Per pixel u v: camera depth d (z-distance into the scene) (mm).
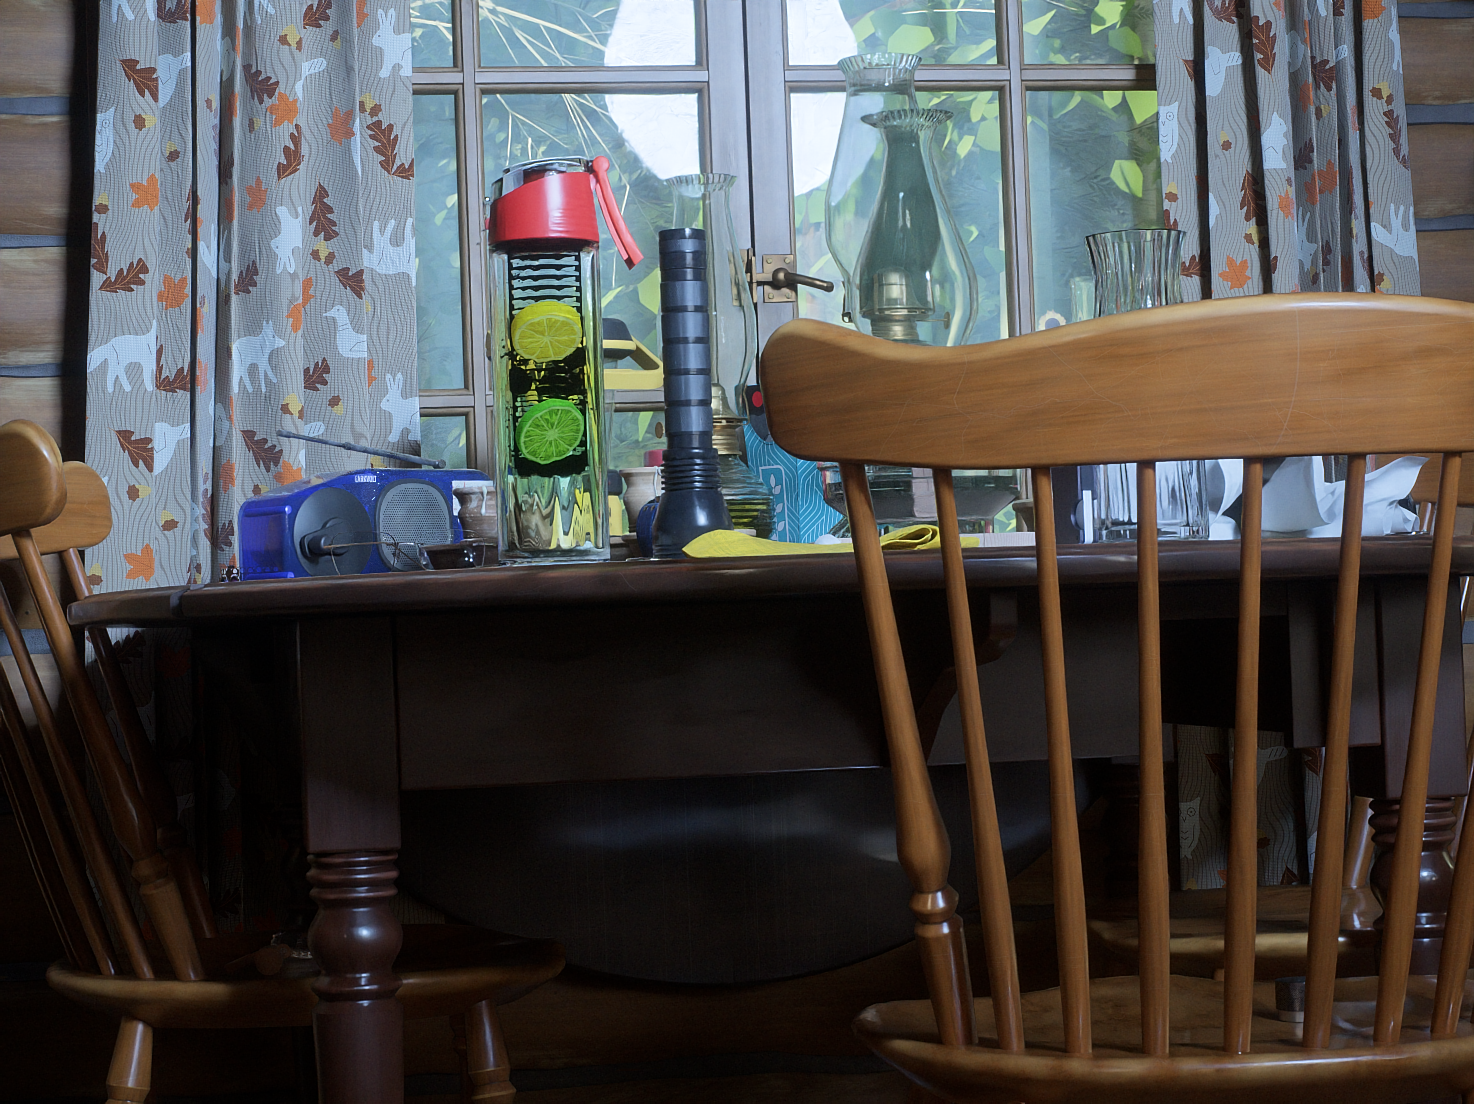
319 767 2120
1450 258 3186
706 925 2938
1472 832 1736
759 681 2178
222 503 2903
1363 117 3091
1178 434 1624
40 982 2921
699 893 2938
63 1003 2918
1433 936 2263
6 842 2917
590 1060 3007
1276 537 2099
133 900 2850
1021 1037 1778
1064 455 1638
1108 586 2215
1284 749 3036
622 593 1846
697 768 2168
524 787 2912
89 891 2362
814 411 1704
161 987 2298
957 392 1653
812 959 2955
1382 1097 1746
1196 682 2792
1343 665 1669
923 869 1769
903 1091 3062
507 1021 2989
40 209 2939
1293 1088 1721
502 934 2640
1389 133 3074
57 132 2944
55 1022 2914
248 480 2927
